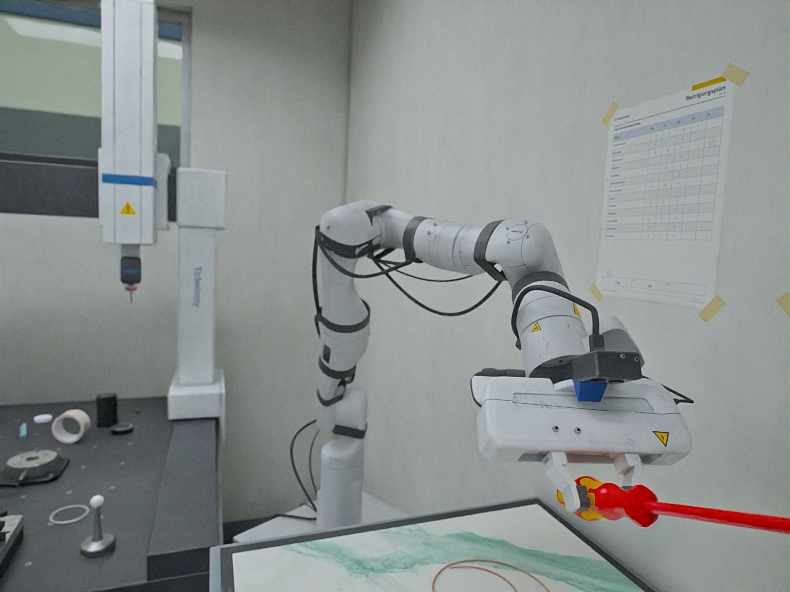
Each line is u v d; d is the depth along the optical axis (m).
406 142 1.635
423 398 1.484
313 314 2.385
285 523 1.111
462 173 1.264
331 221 0.774
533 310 0.534
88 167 1.567
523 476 1.005
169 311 2.166
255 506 2.384
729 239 0.607
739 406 0.593
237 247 2.235
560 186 0.906
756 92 0.577
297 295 2.350
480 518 0.847
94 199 1.581
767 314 0.564
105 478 1.341
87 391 2.088
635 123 0.743
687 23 0.663
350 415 1.007
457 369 1.280
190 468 1.306
